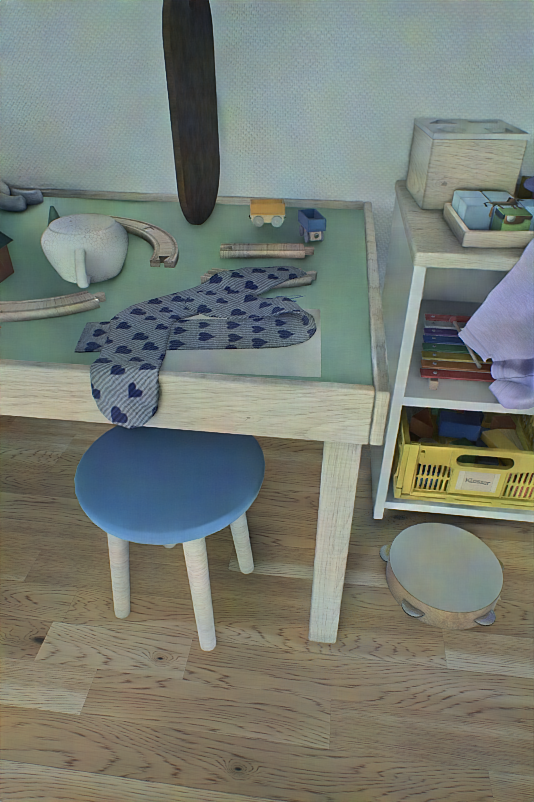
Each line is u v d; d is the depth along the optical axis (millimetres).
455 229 859
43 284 853
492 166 933
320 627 885
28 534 1094
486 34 1008
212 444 854
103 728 800
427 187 954
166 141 1181
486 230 813
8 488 1199
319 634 896
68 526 1111
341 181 1183
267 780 747
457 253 803
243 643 908
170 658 887
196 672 868
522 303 813
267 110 1123
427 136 942
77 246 808
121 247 847
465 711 822
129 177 1234
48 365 633
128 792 735
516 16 988
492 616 921
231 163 1190
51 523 1118
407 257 909
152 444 853
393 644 908
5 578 1009
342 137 1135
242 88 1106
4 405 667
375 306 763
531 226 852
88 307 778
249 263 928
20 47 1114
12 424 1383
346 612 956
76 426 1377
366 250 966
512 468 1023
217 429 648
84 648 900
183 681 856
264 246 960
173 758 768
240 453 837
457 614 904
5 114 1190
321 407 612
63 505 1158
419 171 992
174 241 979
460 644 909
